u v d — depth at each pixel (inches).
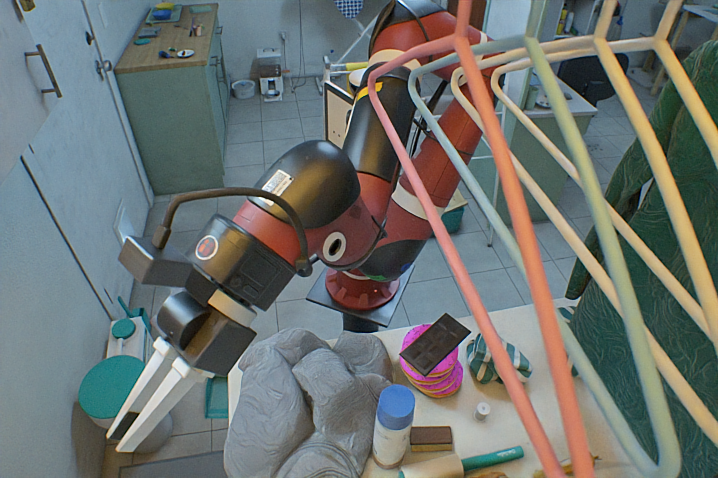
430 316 84.88
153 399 15.65
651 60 182.18
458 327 32.51
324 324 82.62
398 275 35.71
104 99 81.08
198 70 91.12
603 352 30.98
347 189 17.48
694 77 21.06
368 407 30.95
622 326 29.29
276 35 151.54
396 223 33.46
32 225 52.17
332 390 29.54
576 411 7.00
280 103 147.26
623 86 9.70
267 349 31.94
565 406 7.05
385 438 26.69
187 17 112.52
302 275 18.39
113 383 55.77
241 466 28.38
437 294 88.99
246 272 15.74
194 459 62.60
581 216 109.07
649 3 172.31
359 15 153.28
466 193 114.04
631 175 26.25
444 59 14.81
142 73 88.54
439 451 31.42
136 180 96.79
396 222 33.45
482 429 32.74
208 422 67.28
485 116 8.77
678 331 24.18
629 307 7.78
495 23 88.49
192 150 103.10
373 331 54.31
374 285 47.35
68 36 67.01
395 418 24.75
